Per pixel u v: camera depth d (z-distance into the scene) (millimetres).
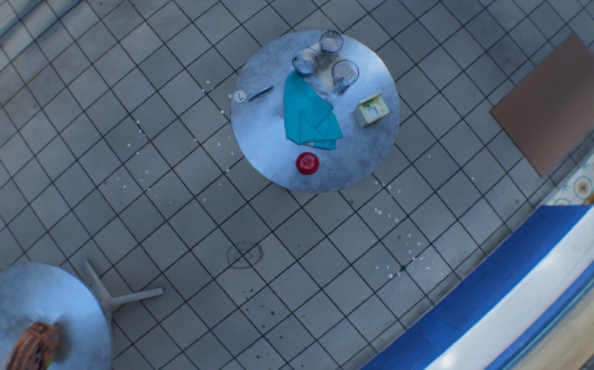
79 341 1301
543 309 1555
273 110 1369
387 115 1370
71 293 1315
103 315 1311
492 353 1540
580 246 1577
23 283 1316
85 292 1316
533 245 1760
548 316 1508
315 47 1387
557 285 1563
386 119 1369
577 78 2118
